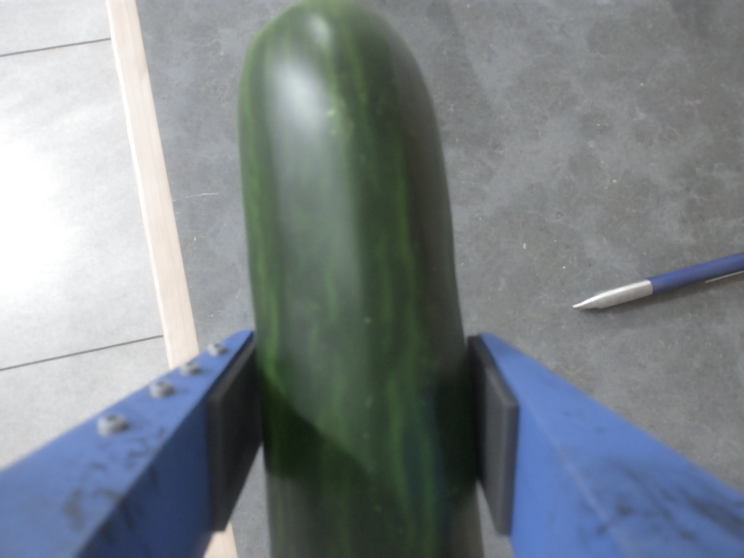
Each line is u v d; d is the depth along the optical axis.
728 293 0.354
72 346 1.021
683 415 0.341
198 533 0.073
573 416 0.068
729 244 0.358
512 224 0.347
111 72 1.092
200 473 0.073
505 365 0.087
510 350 0.095
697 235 0.357
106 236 1.052
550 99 0.360
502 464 0.077
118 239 1.053
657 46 0.372
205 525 0.076
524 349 0.338
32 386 1.007
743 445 0.342
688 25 0.376
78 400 1.010
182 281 0.326
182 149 0.335
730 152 0.366
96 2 1.108
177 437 0.064
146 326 1.037
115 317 1.034
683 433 0.340
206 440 0.076
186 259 0.327
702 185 0.362
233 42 0.346
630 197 0.356
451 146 0.350
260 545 0.310
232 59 0.345
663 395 0.341
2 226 1.037
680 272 0.342
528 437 0.071
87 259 1.043
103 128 1.077
